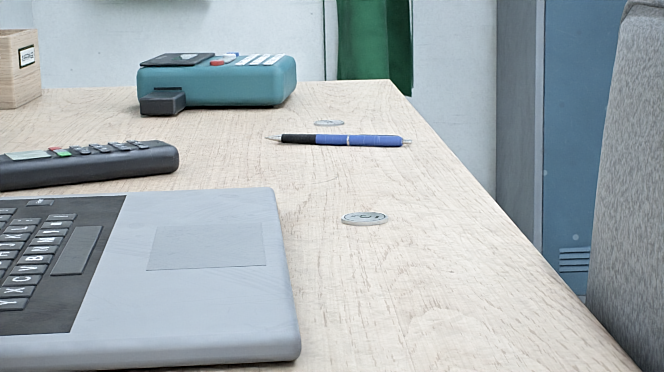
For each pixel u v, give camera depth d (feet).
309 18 10.643
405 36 10.559
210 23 10.609
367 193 2.911
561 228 9.427
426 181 3.041
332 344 1.820
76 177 3.085
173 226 2.378
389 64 10.741
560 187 9.362
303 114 4.287
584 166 9.338
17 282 1.987
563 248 9.460
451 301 2.024
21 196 2.706
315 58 10.716
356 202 2.813
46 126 4.133
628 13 2.112
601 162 2.133
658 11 1.958
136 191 2.996
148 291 1.936
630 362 1.715
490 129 10.921
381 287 2.116
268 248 2.193
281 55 4.725
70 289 1.955
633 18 2.061
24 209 2.566
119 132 3.962
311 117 4.208
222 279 1.996
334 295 2.074
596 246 2.103
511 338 1.830
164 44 10.625
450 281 2.143
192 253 2.166
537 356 1.748
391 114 4.238
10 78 4.573
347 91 4.924
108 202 2.618
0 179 2.995
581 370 1.688
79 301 1.887
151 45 10.621
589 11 9.103
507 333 1.853
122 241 2.270
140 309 1.841
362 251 2.365
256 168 3.270
